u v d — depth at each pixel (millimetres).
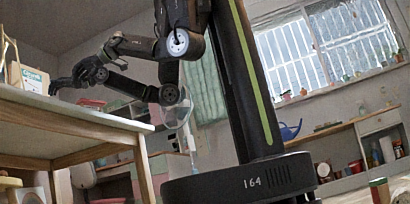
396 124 2509
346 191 2555
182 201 813
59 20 3949
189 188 813
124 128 1424
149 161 3053
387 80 2896
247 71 1055
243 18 1123
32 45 4287
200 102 3169
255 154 983
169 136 3503
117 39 1131
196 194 805
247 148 1027
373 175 2490
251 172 837
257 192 821
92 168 2939
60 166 1684
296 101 3149
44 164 1664
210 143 3502
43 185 1698
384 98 2878
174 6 1003
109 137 1315
